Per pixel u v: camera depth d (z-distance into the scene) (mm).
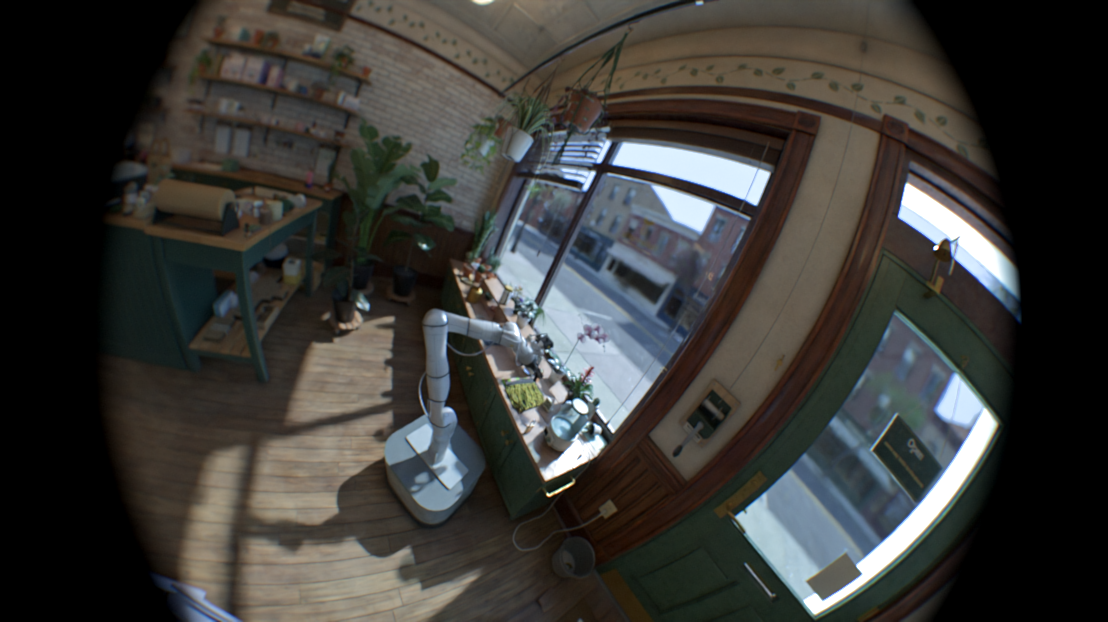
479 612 597
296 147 1047
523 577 832
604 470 1067
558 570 890
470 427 1535
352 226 1315
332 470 733
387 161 1556
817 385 456
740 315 706
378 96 1327
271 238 666
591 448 1172
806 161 453
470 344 1667
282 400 750
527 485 984
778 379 569
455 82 1661
